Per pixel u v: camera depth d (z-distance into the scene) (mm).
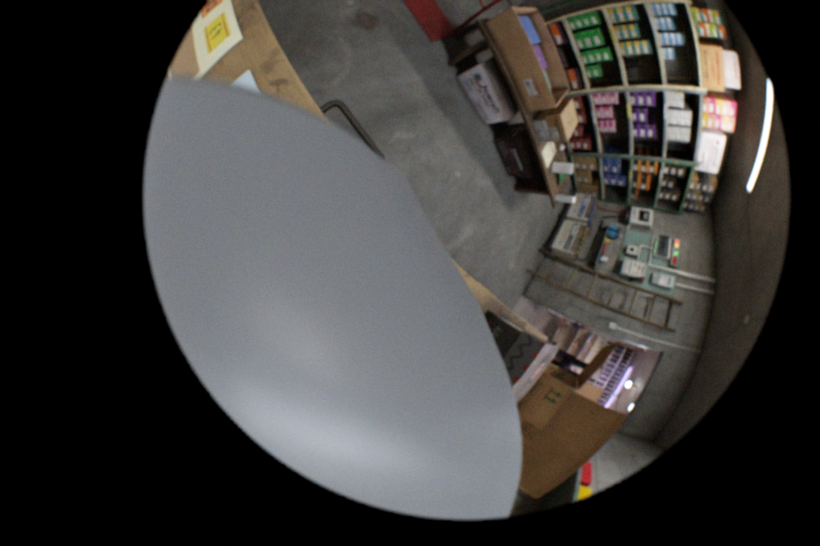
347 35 652
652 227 1795
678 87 811
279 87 90
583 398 228
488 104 1199
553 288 2122
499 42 784
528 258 2184
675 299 999
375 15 704
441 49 1044
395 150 990
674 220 1595
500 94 1105
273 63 78
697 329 577
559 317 3229
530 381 261
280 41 413
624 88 1294
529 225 2059
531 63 783
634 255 1696
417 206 52
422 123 1069
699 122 800
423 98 1041
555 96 1013
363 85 798
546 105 925
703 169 995
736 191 556
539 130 1112
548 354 272
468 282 272
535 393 307
